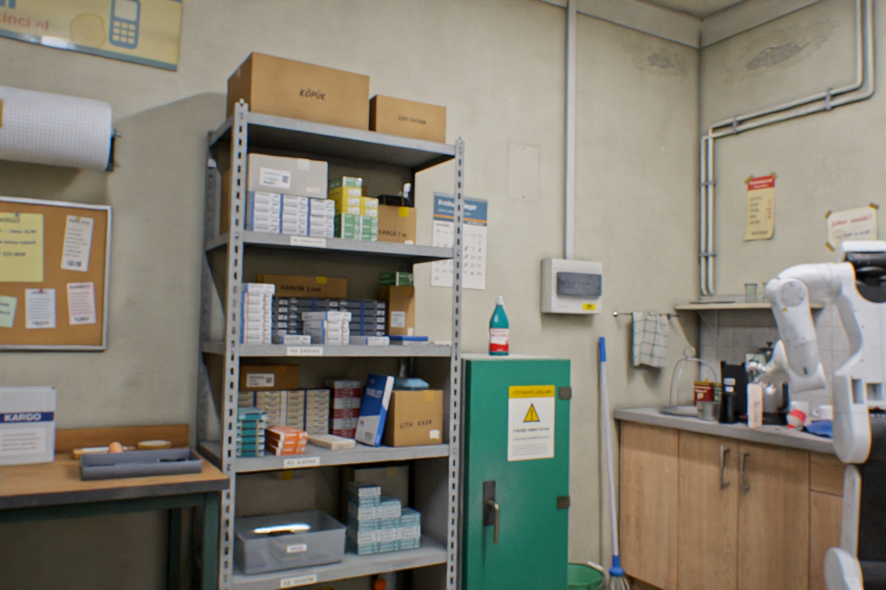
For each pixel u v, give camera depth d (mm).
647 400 3494
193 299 2469
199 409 2420
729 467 2848
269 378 2446
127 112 2384
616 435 3389
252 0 2604
